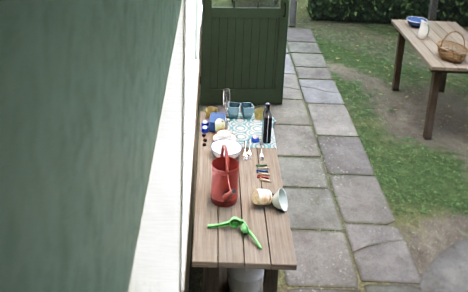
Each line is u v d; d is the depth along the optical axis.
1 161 0.263
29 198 0.306
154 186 2.486
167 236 2.559
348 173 5.684
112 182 0.577
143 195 0.871
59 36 0.358
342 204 5.217
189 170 3.867
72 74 0.395
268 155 4.148
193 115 4.579
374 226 4.951
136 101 0.752
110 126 0.556
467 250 4.716
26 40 0.293
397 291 4.269
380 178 5.630
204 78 6.777
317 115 6.769
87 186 0.456
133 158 0.738
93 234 0.486
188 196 3.603
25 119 0.296
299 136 6.301
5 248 0.271
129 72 0.677
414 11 9.555
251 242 3.289
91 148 0.467
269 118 4.233
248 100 6.917
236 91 6.867
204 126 4.417
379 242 4.764
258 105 6.954
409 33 6.926
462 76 8.021
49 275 0.351
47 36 0.331
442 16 9.959
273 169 3.985
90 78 0.455
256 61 6.794
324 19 10.001
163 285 2.635
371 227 4.937
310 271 4.424
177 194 2.498
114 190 0.592
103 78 0.511
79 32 0.412
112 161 0.574
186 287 3.643
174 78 2.342
